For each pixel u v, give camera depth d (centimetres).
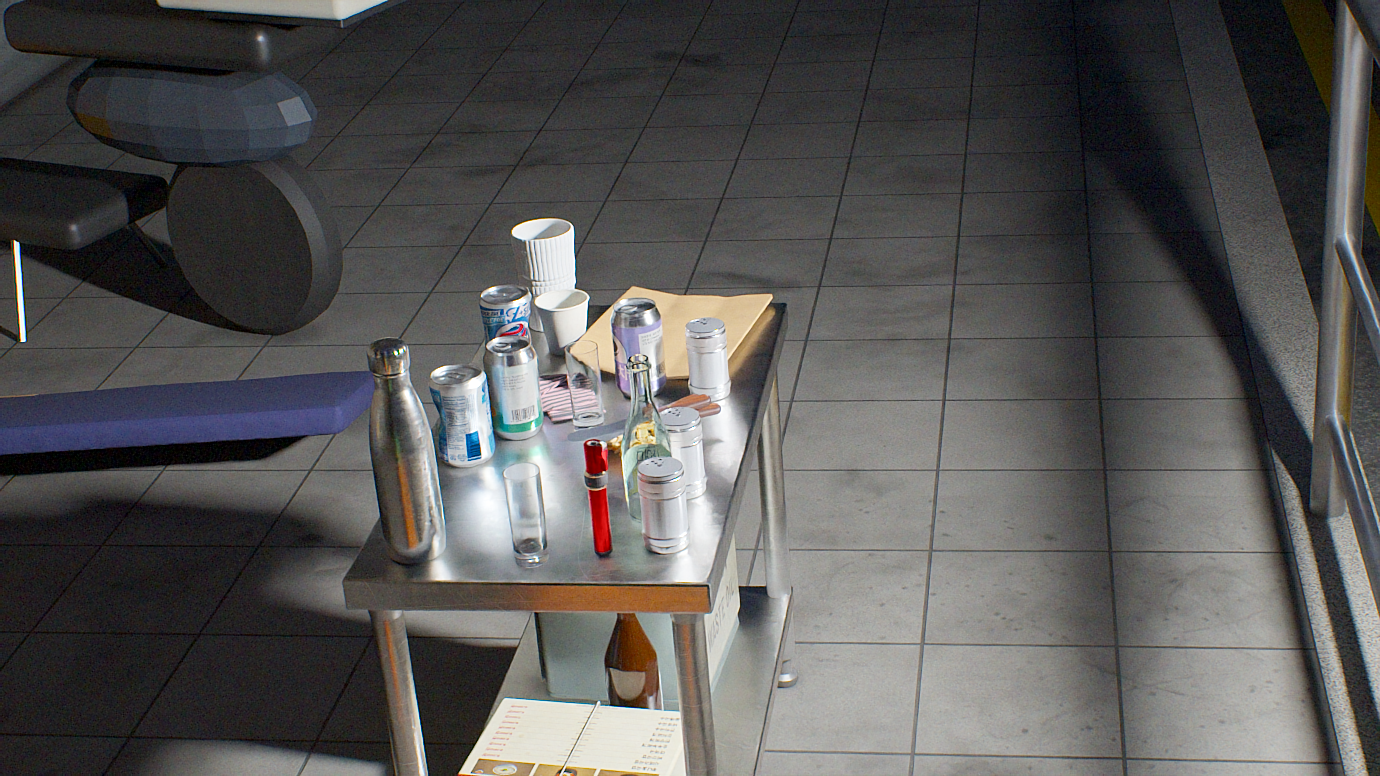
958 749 303.1
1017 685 317.1
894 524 366.0
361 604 236.0
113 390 426.5
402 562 237.4
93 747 320.8
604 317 293.8
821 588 347.8
